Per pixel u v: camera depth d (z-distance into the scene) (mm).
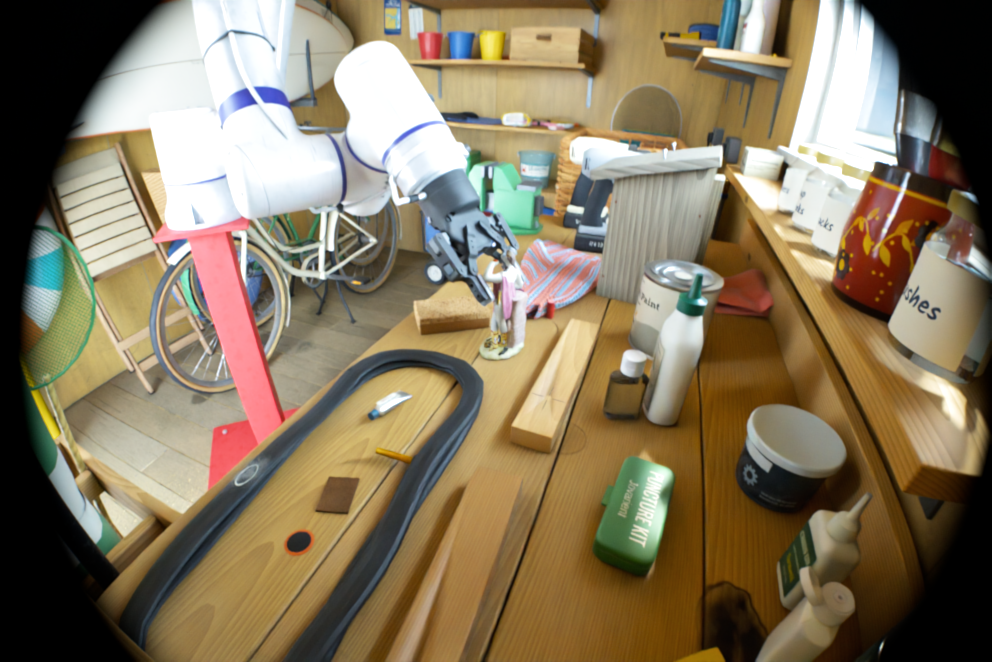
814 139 828
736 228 1307
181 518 348
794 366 572
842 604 217
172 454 1524
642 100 2330
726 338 667
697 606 310
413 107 505
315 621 273
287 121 538
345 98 523
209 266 1099
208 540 325
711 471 430
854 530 261
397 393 510
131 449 1522
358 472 410
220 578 307
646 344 600
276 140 520
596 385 547
